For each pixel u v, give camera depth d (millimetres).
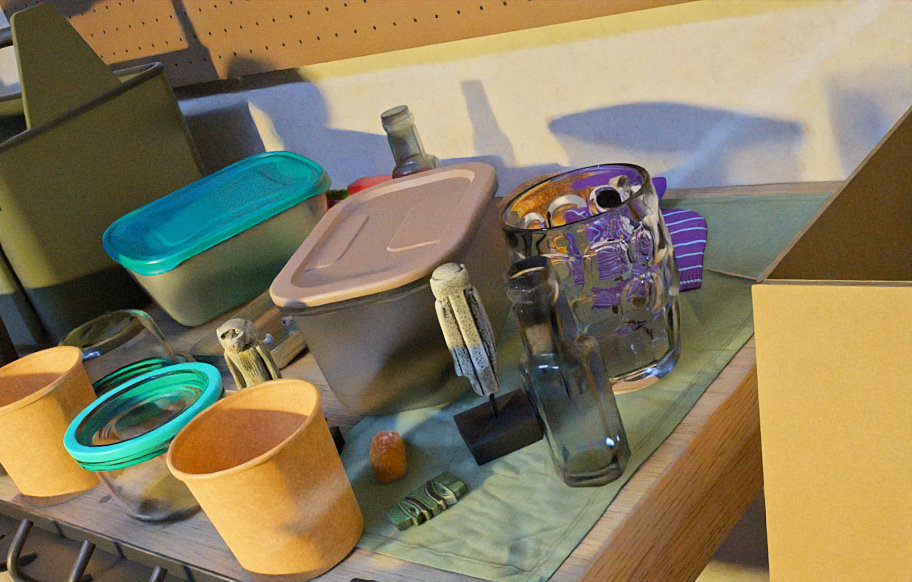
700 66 919
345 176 1241
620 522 601
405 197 857
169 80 1294
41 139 1062
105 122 1116
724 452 674
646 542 616
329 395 845
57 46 1076
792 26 856
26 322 1085
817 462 498
